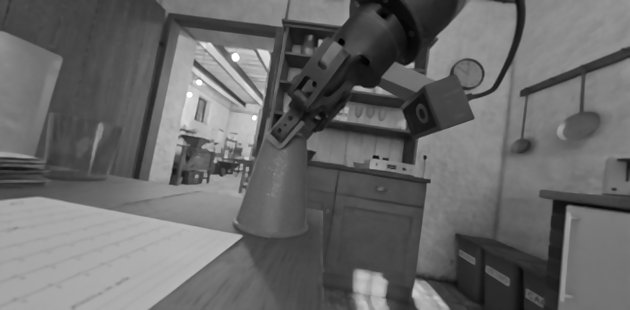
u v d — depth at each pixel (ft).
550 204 4.364
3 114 0.944
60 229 0.431
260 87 27.667
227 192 13.658
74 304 0.250
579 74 4.164
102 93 4.781
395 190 4.360
